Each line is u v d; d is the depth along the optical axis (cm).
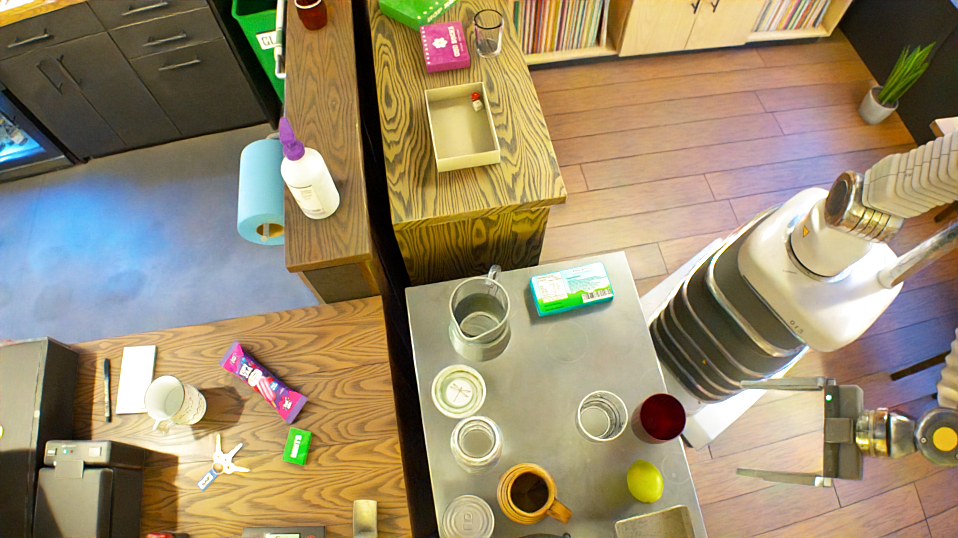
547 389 97.2
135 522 88.7
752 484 167.6
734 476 169.2
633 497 88.2
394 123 112.9
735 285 127.5
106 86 194.0
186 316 201.2
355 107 108.9
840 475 64.3
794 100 240.5
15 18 155.1
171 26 177.5
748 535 160.4
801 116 236.1
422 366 99.9
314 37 118.9
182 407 91.8
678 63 251.8
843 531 158.3
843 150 227.1
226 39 189.0
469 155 103.7
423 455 137.8
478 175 106.4
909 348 185.1
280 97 229.3
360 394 101.8
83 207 226.0
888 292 109.3
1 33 160.2
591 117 237.7
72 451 85.0
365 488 94.0
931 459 56.7
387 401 101.0
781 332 121.6
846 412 66.6
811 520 160.8
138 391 101.7
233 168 231.8
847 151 226.8
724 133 232.3
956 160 66.9
